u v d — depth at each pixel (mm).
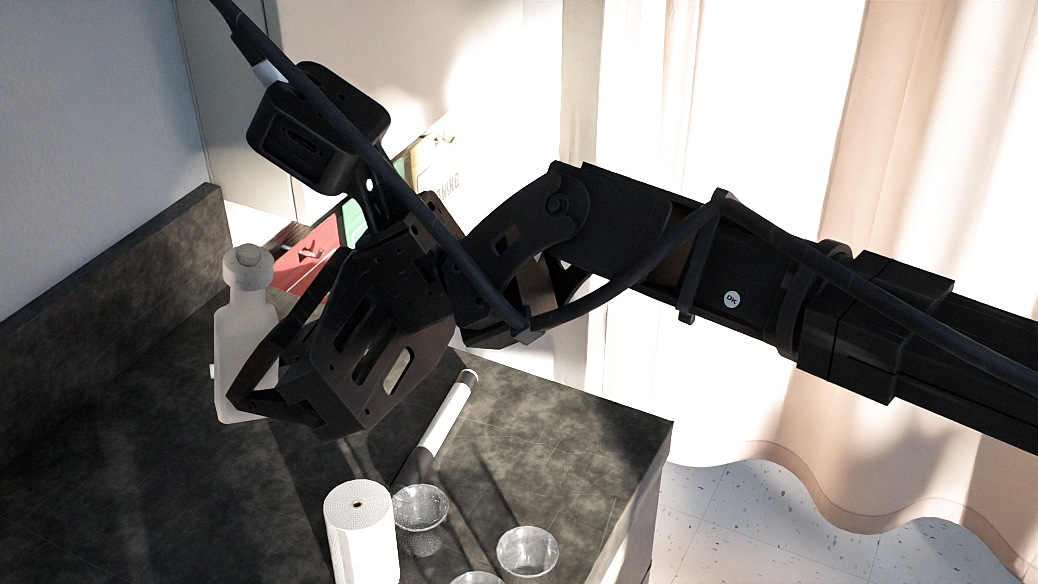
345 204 1096
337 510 652
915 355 327
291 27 806
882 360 333
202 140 908
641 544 864
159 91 848
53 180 775
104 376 855
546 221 402
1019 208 2753
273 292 961
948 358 324
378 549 657
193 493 763
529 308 416
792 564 1815
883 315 339
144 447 801
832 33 2980
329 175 419
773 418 2110
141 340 884
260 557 716
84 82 776
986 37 3664
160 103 853
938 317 342
